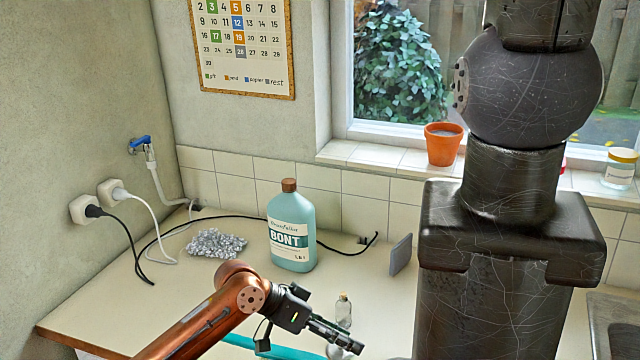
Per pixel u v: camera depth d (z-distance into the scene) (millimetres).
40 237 1229
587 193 1228
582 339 1155
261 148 1550
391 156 1450
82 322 1253
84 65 1274
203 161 1655
